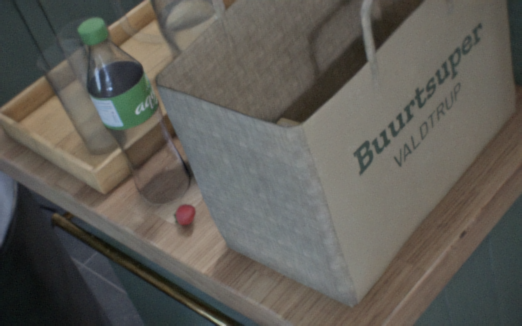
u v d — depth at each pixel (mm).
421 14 823
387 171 859
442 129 921
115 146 1185
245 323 1222
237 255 990
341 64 1075
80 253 2383
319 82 1049
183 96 825
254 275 962
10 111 1271
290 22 981
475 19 905
